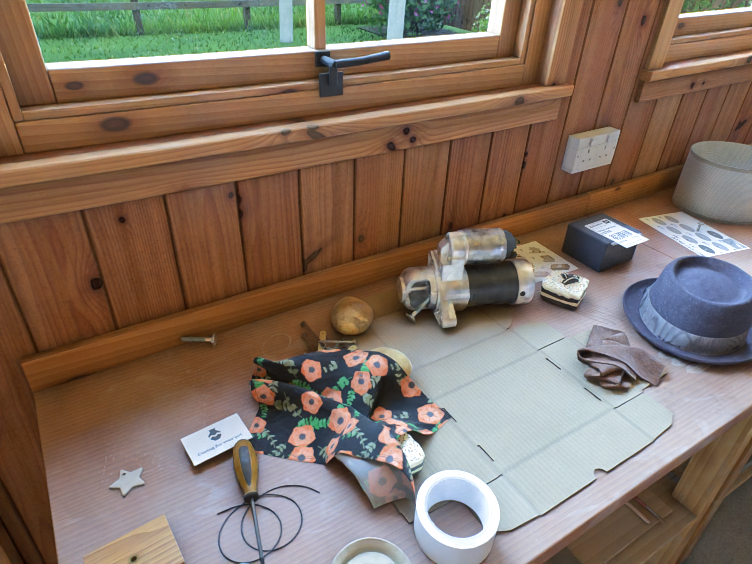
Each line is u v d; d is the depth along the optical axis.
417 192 1.113
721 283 1.005
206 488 0.724
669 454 0.801
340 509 0.705
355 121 0.915
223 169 0.849
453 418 0.839
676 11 1.259
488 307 1.084
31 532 1.006
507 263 1.056
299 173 0.943
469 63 1.063
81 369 0.879
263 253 0.981
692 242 1.350
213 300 0.972
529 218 1.333
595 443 0.808
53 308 0.825
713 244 1.345
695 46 1.419
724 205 1.422
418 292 1.082
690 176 1.469
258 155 0.869
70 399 0.847
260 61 0.862
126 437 0.789
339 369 0.852
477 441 0.801
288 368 0.829
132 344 0.906
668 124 1.495
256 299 1.000
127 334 0.892
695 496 1.335
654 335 1.028
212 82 0.838
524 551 0.668
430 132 1.039
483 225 1.259
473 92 1.088
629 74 1.299
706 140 1.649
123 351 0.904
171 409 0.836
